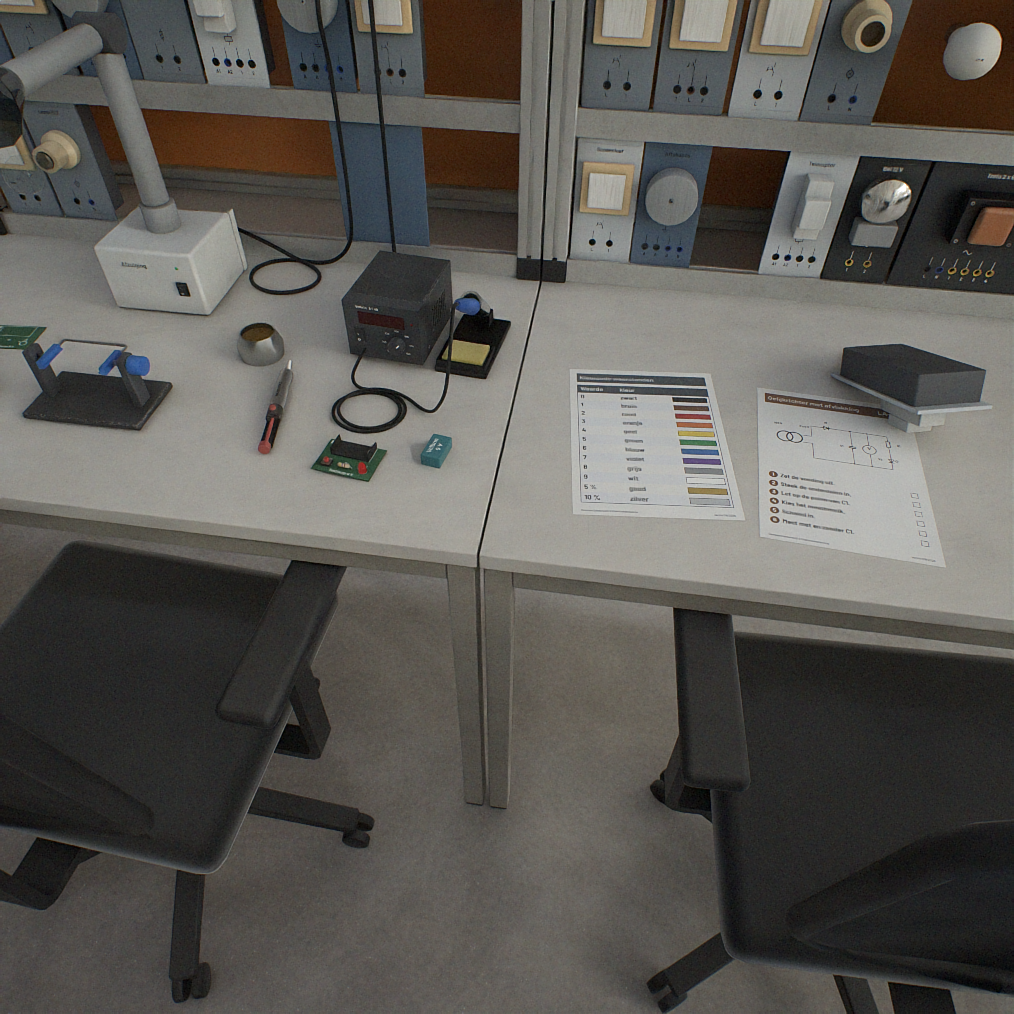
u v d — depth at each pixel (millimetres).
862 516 919
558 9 1006
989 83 1219
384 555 899
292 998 1201
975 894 538
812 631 1697
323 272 1314
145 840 910
